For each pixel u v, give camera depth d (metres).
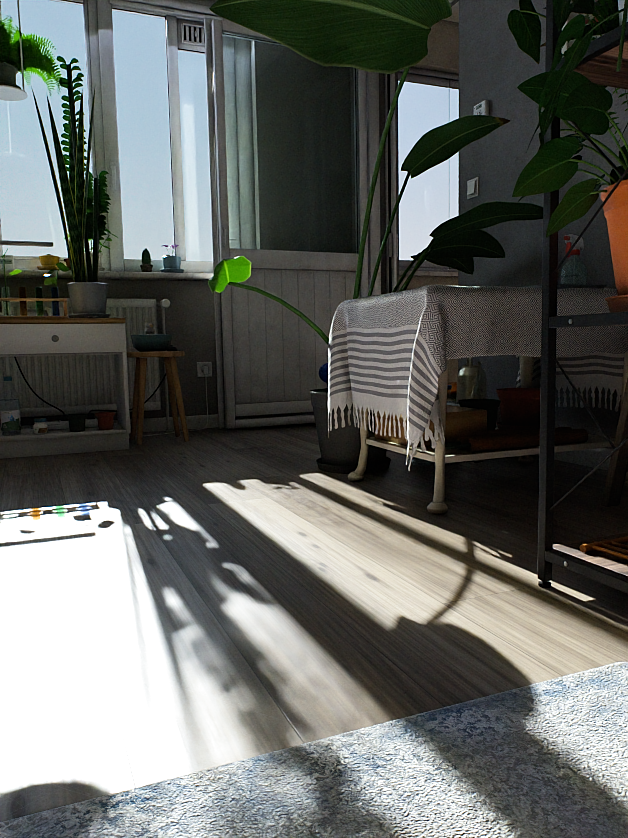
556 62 1.013
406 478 2.370
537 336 1.885
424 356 1.760
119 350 3.078
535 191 1.103
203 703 0.895
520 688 0.899
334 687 0.930
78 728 0.842
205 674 0.975
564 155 1.101
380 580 1.349
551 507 1.267
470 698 0.894
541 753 0.755
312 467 2.622
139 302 3.664
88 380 3.606
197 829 0.647
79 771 0.756
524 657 1.007
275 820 0.657
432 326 1.745
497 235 2.952
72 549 1.602
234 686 0.939
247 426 3.812
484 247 2.794
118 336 3.070
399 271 4.584
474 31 3.013
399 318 1.906
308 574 1.393
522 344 1.870
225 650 1.051
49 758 0.781
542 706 0.852
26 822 0.661
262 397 3.846
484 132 2.249
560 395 2.659
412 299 1.840
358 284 2.430
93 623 1.165
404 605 1.218
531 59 2.695
